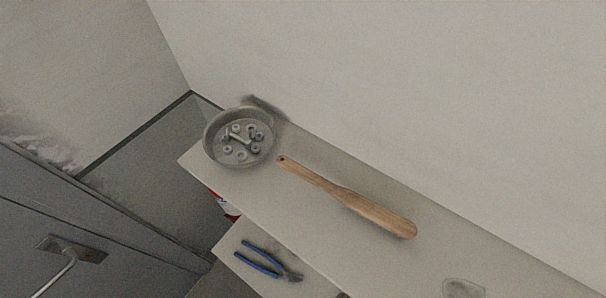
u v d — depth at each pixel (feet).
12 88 1.535
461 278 1.272
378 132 1.378
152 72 2.214
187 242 4.070
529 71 0.777
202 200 3.839
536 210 1.117
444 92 0.990
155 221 3.189
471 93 0.930
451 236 1.386
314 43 1.211
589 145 0.819
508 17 0.718
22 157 1.709
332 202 1.507
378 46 1.022
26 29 1.464
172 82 2.426
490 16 0.741
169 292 4.389
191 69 2.282
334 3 1.006
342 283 1.269
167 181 3.020
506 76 0.824
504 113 0.909
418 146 1.273
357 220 1.445
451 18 0.803
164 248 3.565
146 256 3.387
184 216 3.654
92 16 1.684
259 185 1.578
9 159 1.657
